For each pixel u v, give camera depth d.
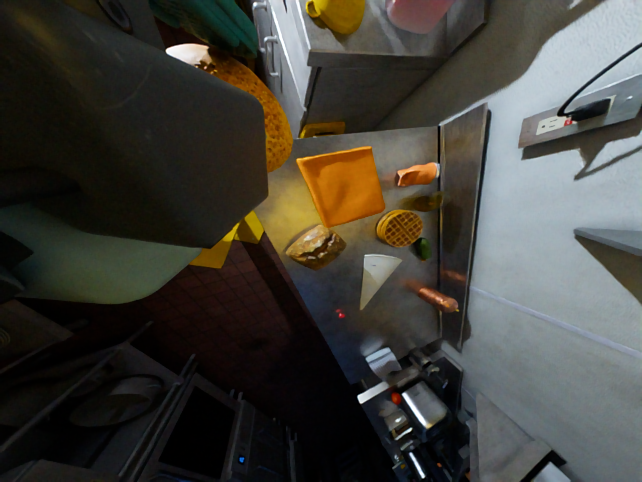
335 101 0.488
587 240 0.338
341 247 0.416
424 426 0.803
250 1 0.515
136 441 0.907
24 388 0.800
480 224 0.511
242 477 1.211
